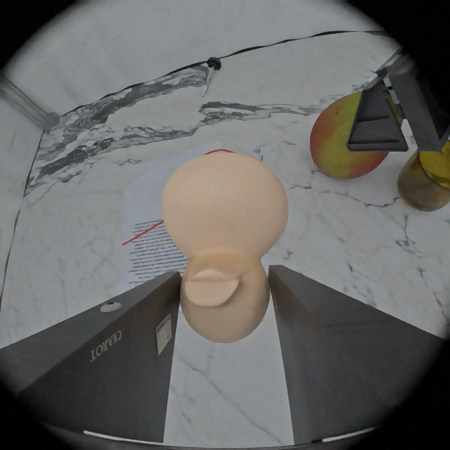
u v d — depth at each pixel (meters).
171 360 0.094
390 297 0.271
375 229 0.303
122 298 0.074
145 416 0.063
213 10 0.412
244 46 0.497
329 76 0.408
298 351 0.062
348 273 0.296
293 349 0.069
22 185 0.570
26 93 0.549
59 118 0.635
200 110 0.471
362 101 0.178
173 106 0.499
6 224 0.516
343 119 0.246
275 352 0.290
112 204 0.455
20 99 0.533
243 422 0.271
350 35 0.431
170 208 0.111
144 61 0.509
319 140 0.281
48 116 0.615
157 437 0.068
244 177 0.100
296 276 0.086
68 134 0.591
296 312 0.063
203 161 0.107
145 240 0.404
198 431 0.281
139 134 0.501
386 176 0.320
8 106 0.530
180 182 0.106
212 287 0.087
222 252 0.106
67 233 0.467
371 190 0.321
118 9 0.390
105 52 0.485
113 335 0.052
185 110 0.484
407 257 0.279
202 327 0.099
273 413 0.266
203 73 0.510
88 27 0.422
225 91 0.469
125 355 0.057
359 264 0.295
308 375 0.052
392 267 0.281
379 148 0.213
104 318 0.056
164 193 0.116
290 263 0.322
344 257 0.304
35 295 0.441
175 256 0.377
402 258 0.280
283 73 0.442
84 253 0.436
